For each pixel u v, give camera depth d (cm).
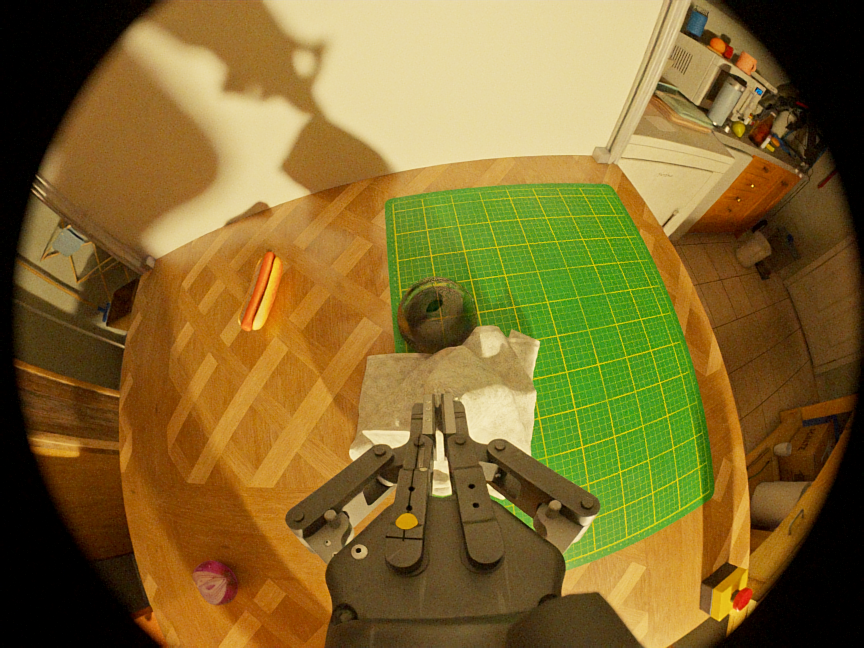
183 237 44.3
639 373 32.5
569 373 33.2
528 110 38.5
